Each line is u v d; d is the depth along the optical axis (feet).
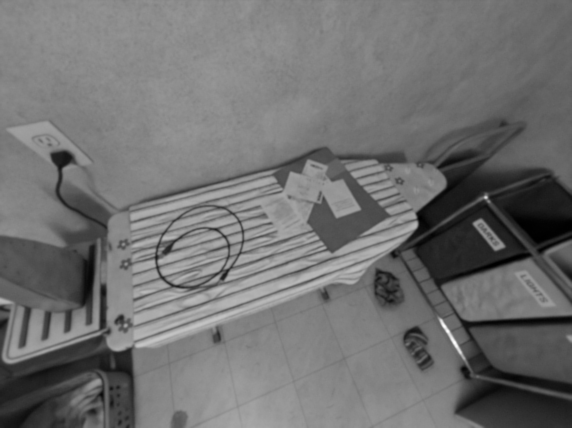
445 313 4.436
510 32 1.977
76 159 1.592
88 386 3.458
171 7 1.111
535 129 3.100
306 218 1.996
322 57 1.590
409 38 1.694
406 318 4.375
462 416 3.557
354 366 3.981
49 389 3.102
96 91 1.303
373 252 1.880
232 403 3.694
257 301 1.671
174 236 1.898
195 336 4.136
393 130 2.629
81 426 3.222
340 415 3.658
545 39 2.202
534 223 3.223
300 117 1.986
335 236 1.918
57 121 1.365
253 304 1.666
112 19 1.077
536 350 2.811
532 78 2.693
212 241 1.886
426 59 1.916
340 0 1.331
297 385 3.830
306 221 1.984
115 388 3.316
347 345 4.131
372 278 4.725
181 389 3.763
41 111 1.294
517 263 2.734
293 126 2.047
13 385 3.730
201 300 1.663
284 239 1.912
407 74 1.984
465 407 3.741
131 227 1.928
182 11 1.137
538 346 2.777
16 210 1.803
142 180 1.983
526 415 3.078
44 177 1.645
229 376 3.865
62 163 1.473
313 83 1.742
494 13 1.761
